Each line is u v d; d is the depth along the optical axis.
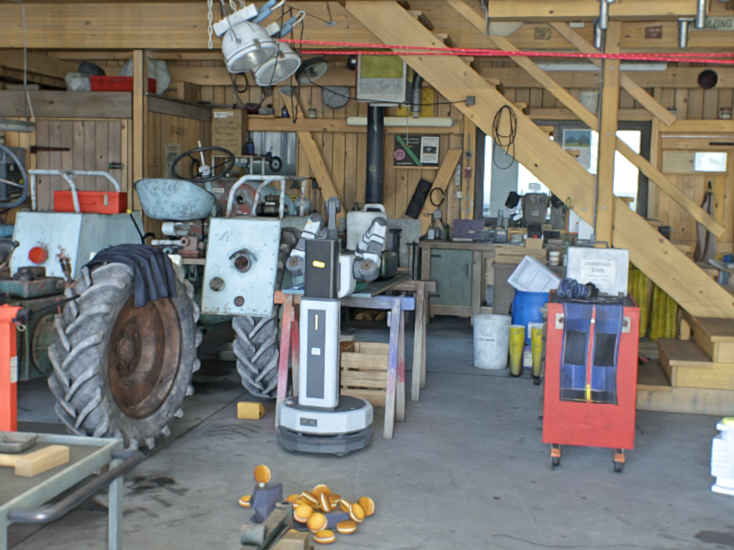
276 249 6.044
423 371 7.060
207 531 4.157
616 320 4.972
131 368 5.275
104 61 11.505
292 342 6.116
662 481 5.020
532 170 7.532
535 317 7.973
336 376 5.326
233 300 6.034
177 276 5.393
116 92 9.165
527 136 7.518
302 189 6.688
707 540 4.206
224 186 7.490
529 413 6.411
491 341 7.855
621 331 4.960
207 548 3.969
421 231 10.839
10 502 1.968
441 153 10.839
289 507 3.791
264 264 6.044
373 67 8.858
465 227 10.445
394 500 4.611
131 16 9.034
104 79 9.343
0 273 5.661
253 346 6.098
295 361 6.148
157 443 5.488
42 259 6.270
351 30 8.653
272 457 5.266
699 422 6.292
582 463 5.301
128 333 5.255
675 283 7.401
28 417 6.003
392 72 8.829
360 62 8.871
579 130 10.489
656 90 10.214
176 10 8.946
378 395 6.473
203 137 10.686
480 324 7.876
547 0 5.705
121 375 5.221
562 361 5.038
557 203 9.508
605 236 7.346
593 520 4.411
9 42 9.287
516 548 4.050
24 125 8.046
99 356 4.783
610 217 7.327
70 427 4.876
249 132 11.238
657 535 4.247
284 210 6.524
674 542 4.170
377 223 5.516
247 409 6.082
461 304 10.224
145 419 5.217
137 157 9.189
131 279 4.995
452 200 10.861
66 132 9.309
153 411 5.301
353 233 6.595
